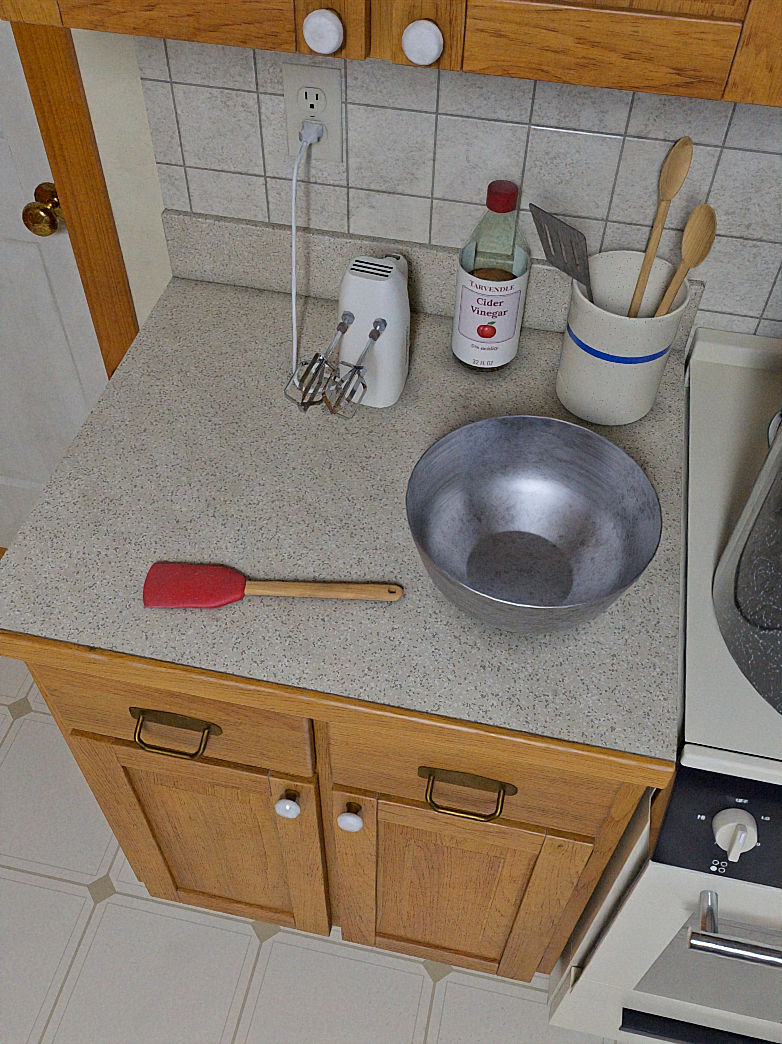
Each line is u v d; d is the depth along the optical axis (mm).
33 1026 1557
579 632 970
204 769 1147
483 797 1044
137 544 1035
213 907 1561
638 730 900
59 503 1071
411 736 928
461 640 962
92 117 1207
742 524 901
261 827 1260
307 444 1137
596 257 1111
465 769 1003
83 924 1661
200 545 1036
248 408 1176
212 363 1229
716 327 1238
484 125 1101
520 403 1189
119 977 1607
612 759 882
